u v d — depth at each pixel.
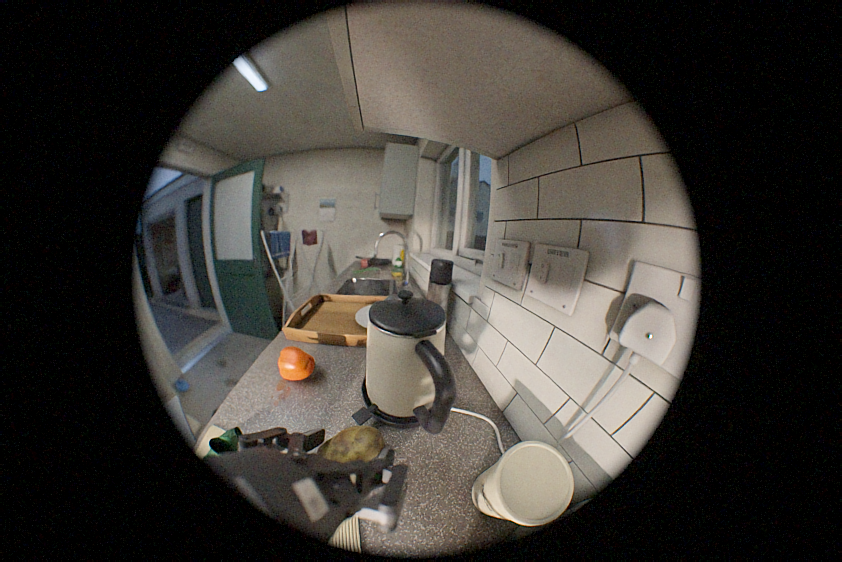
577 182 0.115
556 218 0.159
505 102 0.107
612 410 0.051
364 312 0.583
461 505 0.066
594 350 0.100
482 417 0.213
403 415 0.199
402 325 0.180
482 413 0.225
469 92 0.107
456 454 0.149
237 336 1.120
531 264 0.216
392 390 0.189
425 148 0.961
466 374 0.337
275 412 0.158
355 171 1.508
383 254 1.865
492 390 0.264
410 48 0.053
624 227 0.070
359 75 0.083
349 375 0.305
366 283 1.116
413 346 0.176
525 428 0.154
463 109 0.141
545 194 0.169
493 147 0.222
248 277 1.081
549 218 0.171
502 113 0.129
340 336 0.393
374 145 1.405
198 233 0.998
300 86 0.408
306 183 1.409
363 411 0.194
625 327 0.059
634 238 0.061
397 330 0.174
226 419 0.088
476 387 0.294
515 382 0.210
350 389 0.267
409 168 1.199
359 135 1.177
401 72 0.085
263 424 0.124
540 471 0.055
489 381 0.281
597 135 0.065
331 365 0.322
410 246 1.447
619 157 0.053
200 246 1.064
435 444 0.169
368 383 0.222
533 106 0.096
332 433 0.163
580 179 0.109
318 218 1.573
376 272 1.332
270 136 0.807
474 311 0.378
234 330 1.159
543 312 0.183
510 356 0.237
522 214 0.222
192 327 0.809
